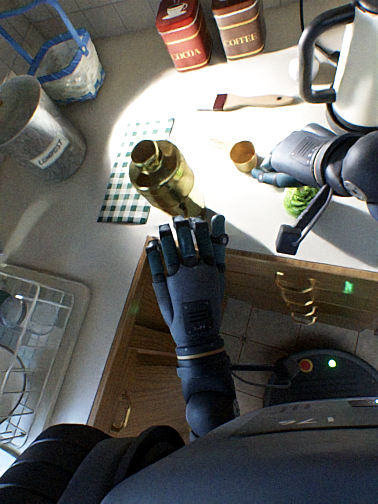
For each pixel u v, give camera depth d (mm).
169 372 980
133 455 172
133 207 739
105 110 873
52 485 176
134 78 863
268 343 1425
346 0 673
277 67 695
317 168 336
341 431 128
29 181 917
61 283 760
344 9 430
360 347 1284
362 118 540
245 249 612
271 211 612
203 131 725
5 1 914
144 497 119
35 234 847
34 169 803
